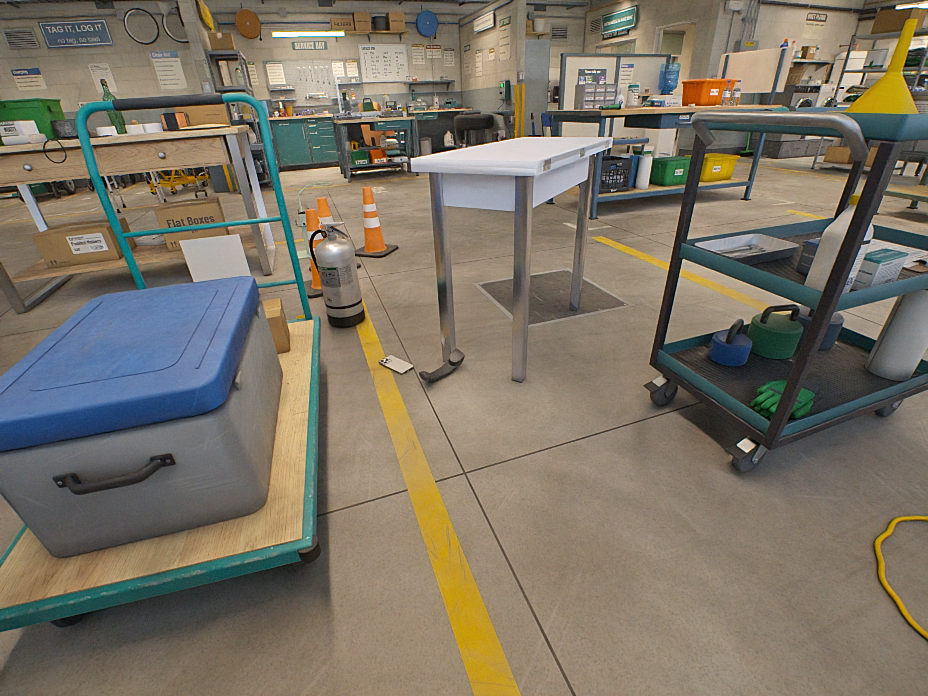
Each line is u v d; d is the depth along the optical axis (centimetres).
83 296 263.7
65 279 289.6
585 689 76.8
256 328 111.3
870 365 131.3
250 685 79.0
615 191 388.2
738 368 136.2
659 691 75.9
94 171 130.7
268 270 280.7
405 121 619.0
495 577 96.4
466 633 86.1
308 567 100.1
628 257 286.2
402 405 153.6
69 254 251.1
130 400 70.3
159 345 85.9
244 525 87.0
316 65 776.4
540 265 278.3
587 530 106.1
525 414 146.6
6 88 649.7
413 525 109.4
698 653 80.9
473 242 330.1
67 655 83.8
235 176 569.4
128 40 675.0
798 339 137.1
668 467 123.0
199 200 280.0
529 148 149.1
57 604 73.6
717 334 140.1
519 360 158.4
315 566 100.2
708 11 637.2
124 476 72.3
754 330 141.6
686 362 140.5
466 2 805.5
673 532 104.4
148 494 79.6
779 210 390.0
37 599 73.9
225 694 77.8
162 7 508.5
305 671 80.9
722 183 416.5
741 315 205.6
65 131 229.9
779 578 92.9
